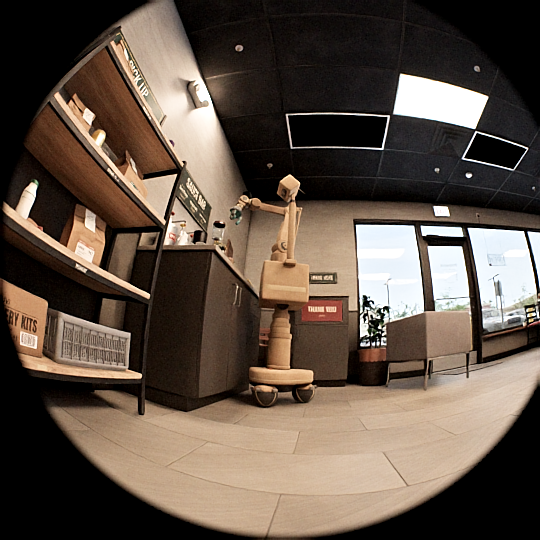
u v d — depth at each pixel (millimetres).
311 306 2995
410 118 2449
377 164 3296
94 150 639
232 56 1908
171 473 403
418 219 3887
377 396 1814
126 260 1350
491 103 1830
